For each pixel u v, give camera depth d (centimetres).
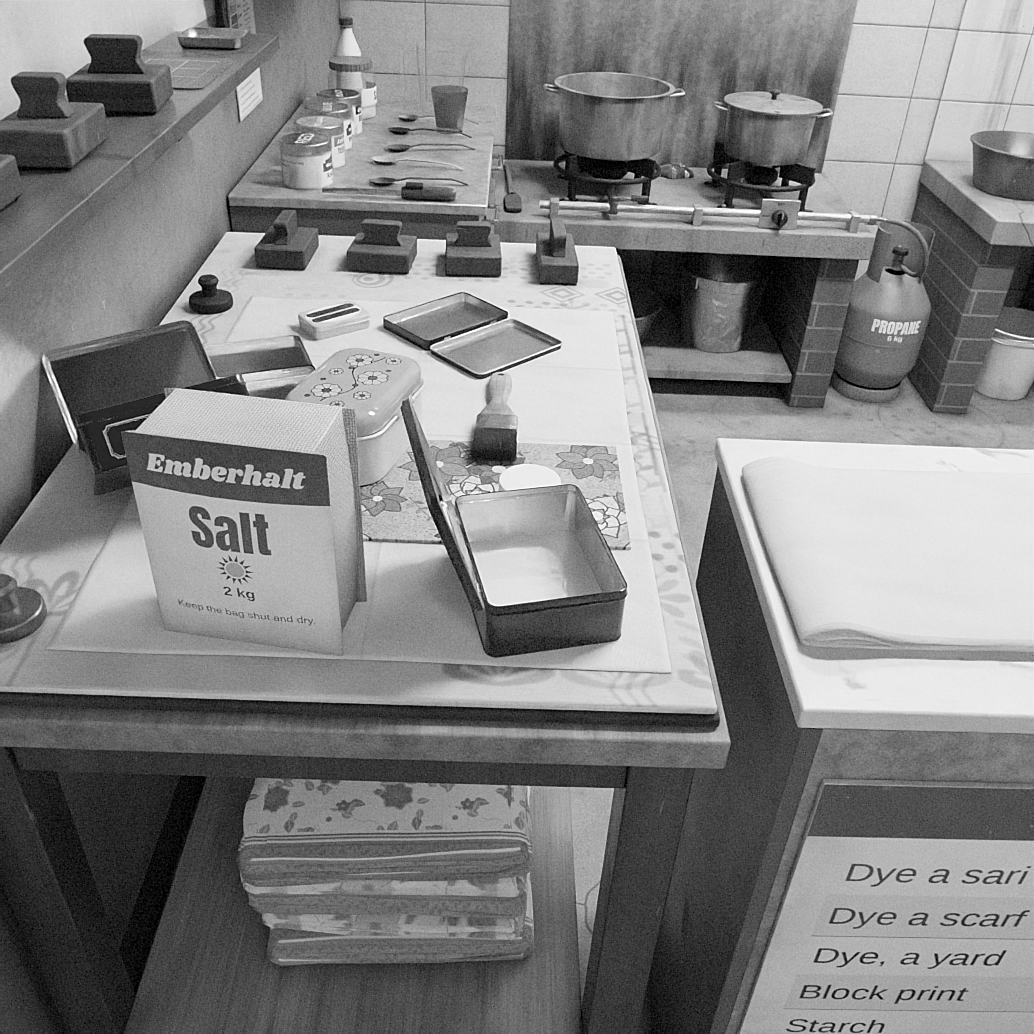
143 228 139.2
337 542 81.7
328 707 84.0
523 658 88.2
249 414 79.7
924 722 79.8
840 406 305.6
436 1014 122.2
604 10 288.9
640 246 269.5
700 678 87.2
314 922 124.1
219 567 82.0
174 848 162.5
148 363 114.3
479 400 127.1
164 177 146.9
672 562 100.9
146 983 123.8
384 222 160.6
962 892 92.1
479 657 88.1
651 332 320.5
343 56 226.8
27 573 95.2
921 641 84.3
